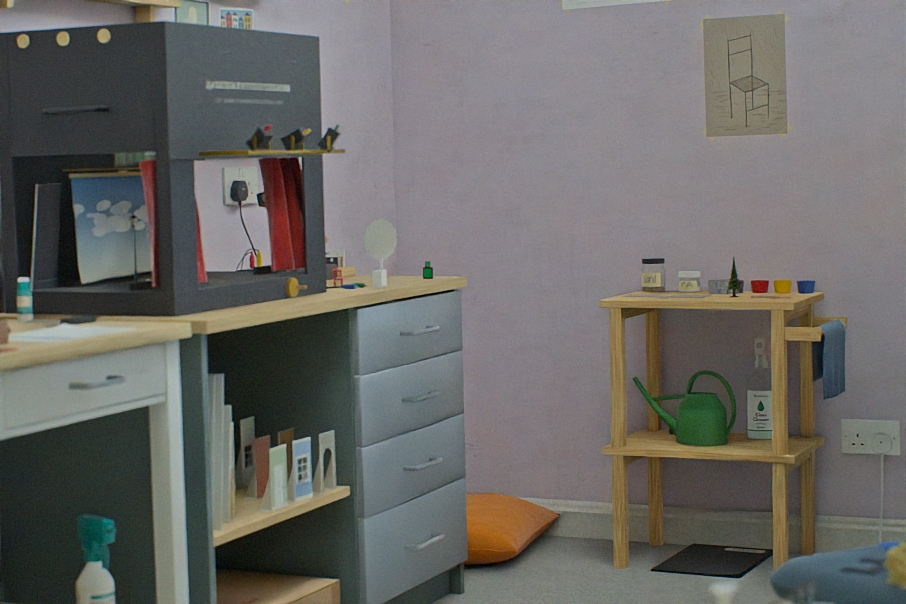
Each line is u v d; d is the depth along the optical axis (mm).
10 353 2638
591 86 4652
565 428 4762
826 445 4471
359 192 4727
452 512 4074
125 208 3551
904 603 2268
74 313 3272
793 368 4490
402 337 3831
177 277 3185
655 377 4588
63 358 2754
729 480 4585
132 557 3245
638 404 4671
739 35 4476
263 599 3519
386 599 3776
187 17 3967
